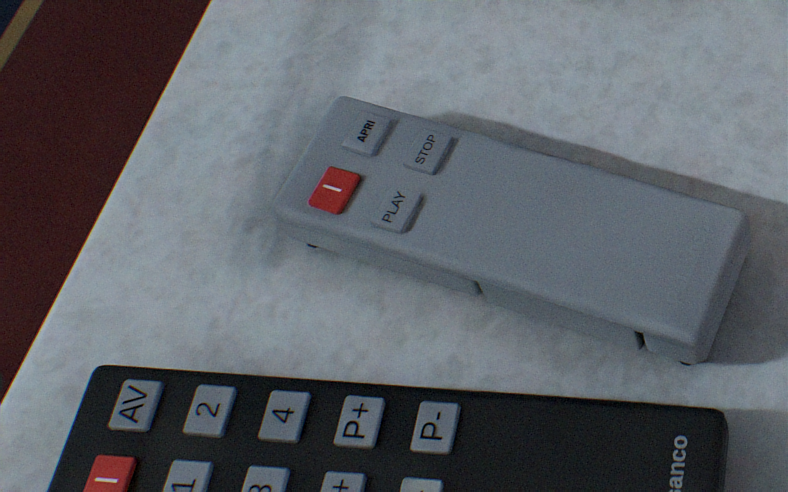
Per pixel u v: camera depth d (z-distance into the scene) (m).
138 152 0.420
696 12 0.444
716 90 0.427
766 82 0.428
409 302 0.389
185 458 0.340
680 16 0.444
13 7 1.023
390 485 0.334
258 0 0.453
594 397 0.371
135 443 0.343
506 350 0.379
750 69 0.431
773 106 0.423
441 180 0.383
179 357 0.381
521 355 0.378
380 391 0.349
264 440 0.341
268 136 0.422
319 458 0.339
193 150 0.420
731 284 0.375
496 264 0.368
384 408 0.346
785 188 0.406
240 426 0.344
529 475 0.335
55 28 1.010
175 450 0.341
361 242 0.376
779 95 0.425
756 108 0.422
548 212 0.376
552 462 0.336
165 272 0.397
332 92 0.431
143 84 0.979
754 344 0.378
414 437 0.339
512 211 0.377
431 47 0.440
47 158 0.945
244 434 0.343
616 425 0.341
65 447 0.343
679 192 0.380
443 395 0.347
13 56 0.997
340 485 0.333
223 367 0.379
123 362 0.381
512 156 0.387
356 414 0.343
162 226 0.405
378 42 0.442
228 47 0.442
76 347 0.384
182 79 0.436
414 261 0.373
